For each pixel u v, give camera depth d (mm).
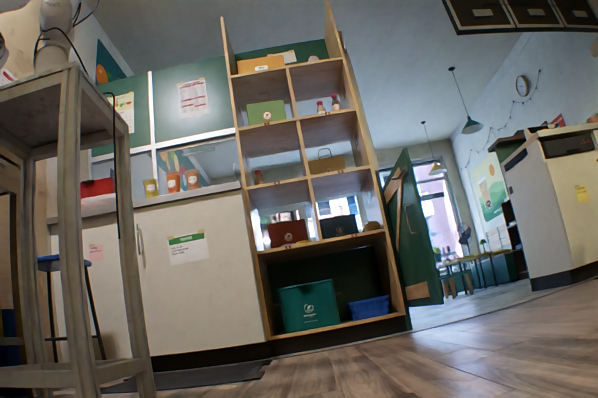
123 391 1353
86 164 2885
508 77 5222
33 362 1068
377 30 4299
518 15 3038
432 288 1716
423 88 5761
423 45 4687
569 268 2090
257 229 2534
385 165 7974
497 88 5612
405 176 1859
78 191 871
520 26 3002
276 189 2427
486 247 7026
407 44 4631
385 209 2321
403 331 2148
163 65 4251
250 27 3939
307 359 1740
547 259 2337
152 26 3619
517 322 1334
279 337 2131
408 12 4044
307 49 3076
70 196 838
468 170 7293
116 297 2135
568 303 1373
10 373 737
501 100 5578
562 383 507
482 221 7045
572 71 3774
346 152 7763
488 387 637
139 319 1109
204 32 3876
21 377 736
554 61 4064
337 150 7589
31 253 1161
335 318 2220
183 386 1369
